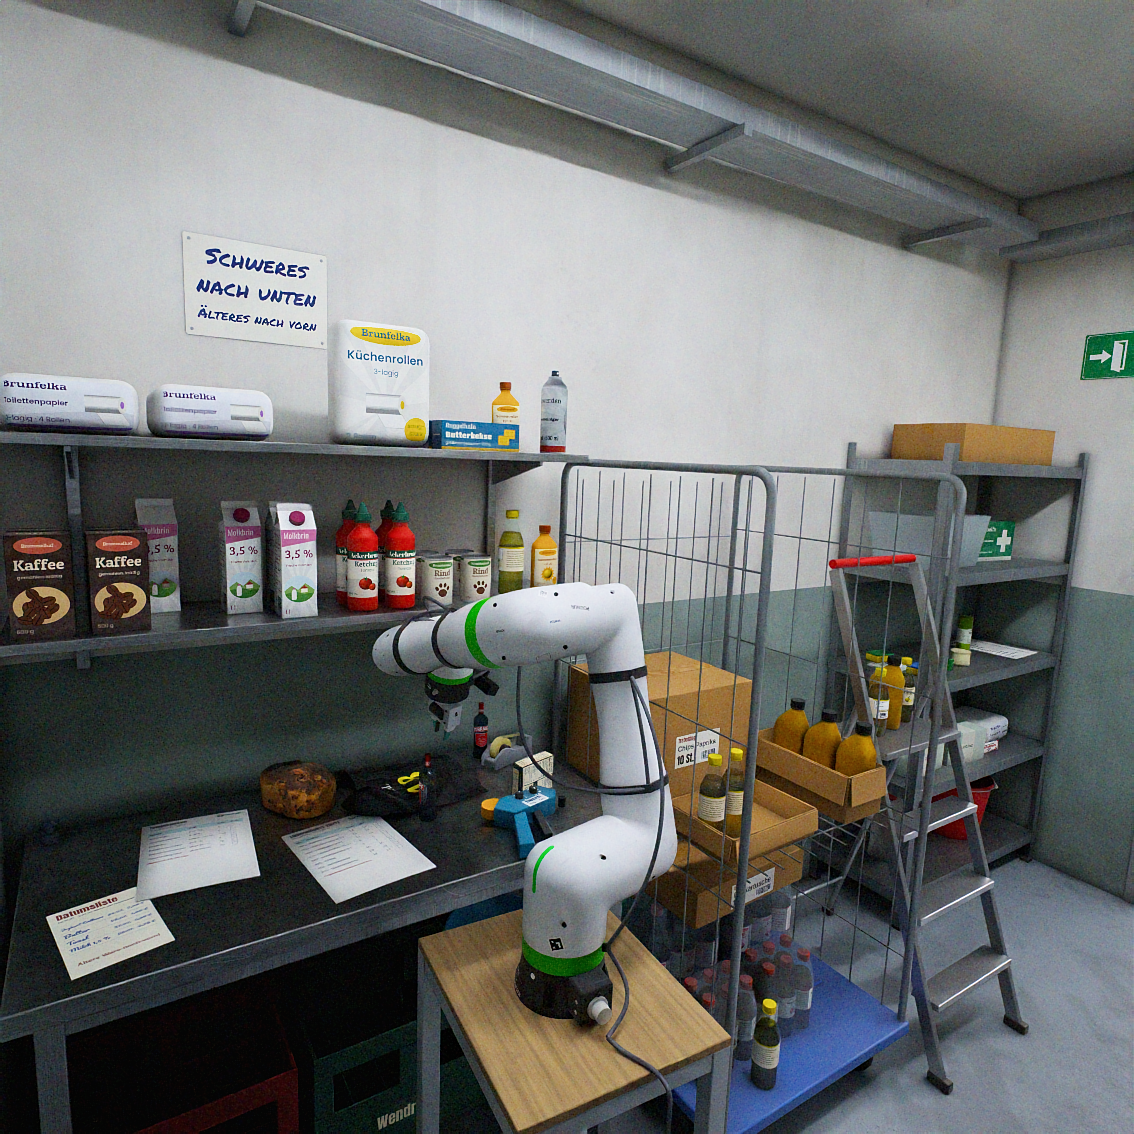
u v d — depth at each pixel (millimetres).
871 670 2819
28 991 1119
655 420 2320
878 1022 2052
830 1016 2067
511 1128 961
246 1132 1509
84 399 1288
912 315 2946
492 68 1715
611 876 1159
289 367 1715
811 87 2336
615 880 1163
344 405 1537
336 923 1326
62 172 1439
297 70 1635
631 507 2319
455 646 1264
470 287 1926
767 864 2053
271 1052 1681
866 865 2954
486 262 1940
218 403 1400
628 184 2141
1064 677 3178
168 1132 1346
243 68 1579
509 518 1844
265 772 1704
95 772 1620
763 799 1975
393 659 1446
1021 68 2180
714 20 2002
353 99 1706
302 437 1753
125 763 1649
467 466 1995
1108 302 2975
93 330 1503
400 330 1576
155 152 1516
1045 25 1967
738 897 1594
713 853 1724
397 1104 1603
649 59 2118
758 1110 1758
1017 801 3368
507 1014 1140
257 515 1566
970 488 3360
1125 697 2993
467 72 1737
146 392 1568
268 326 1676
